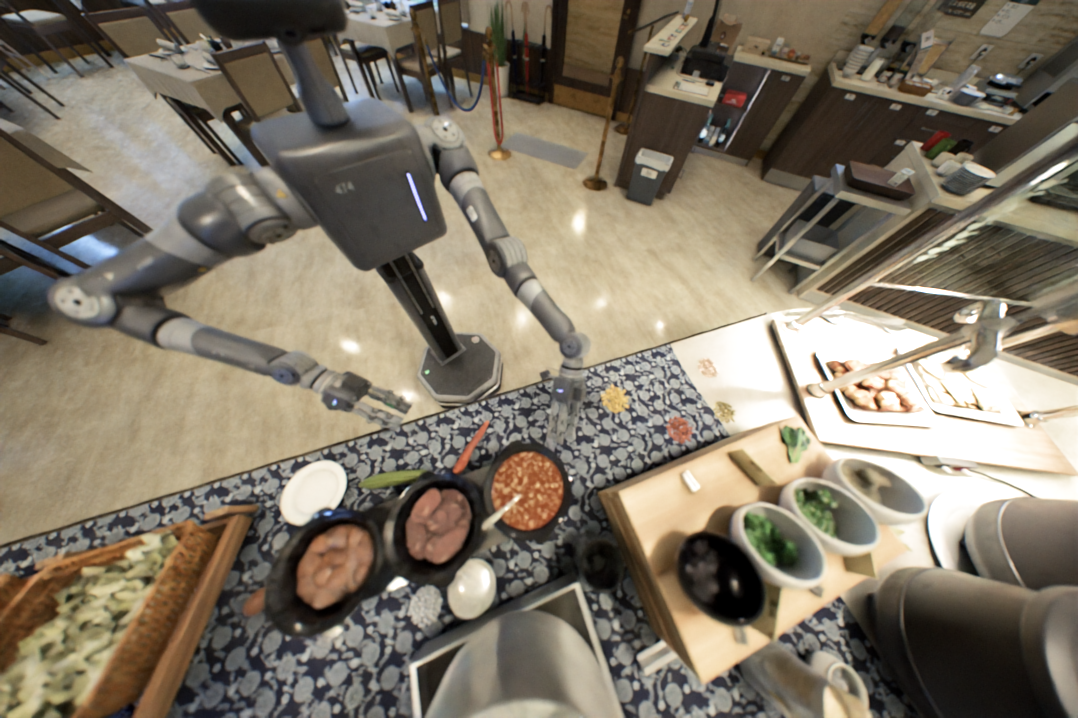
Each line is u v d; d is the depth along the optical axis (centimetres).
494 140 335.5
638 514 52.5
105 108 315.2
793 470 58.5
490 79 257.7
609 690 43.2
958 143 168.9
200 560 53.4
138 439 146.6
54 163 163.8
